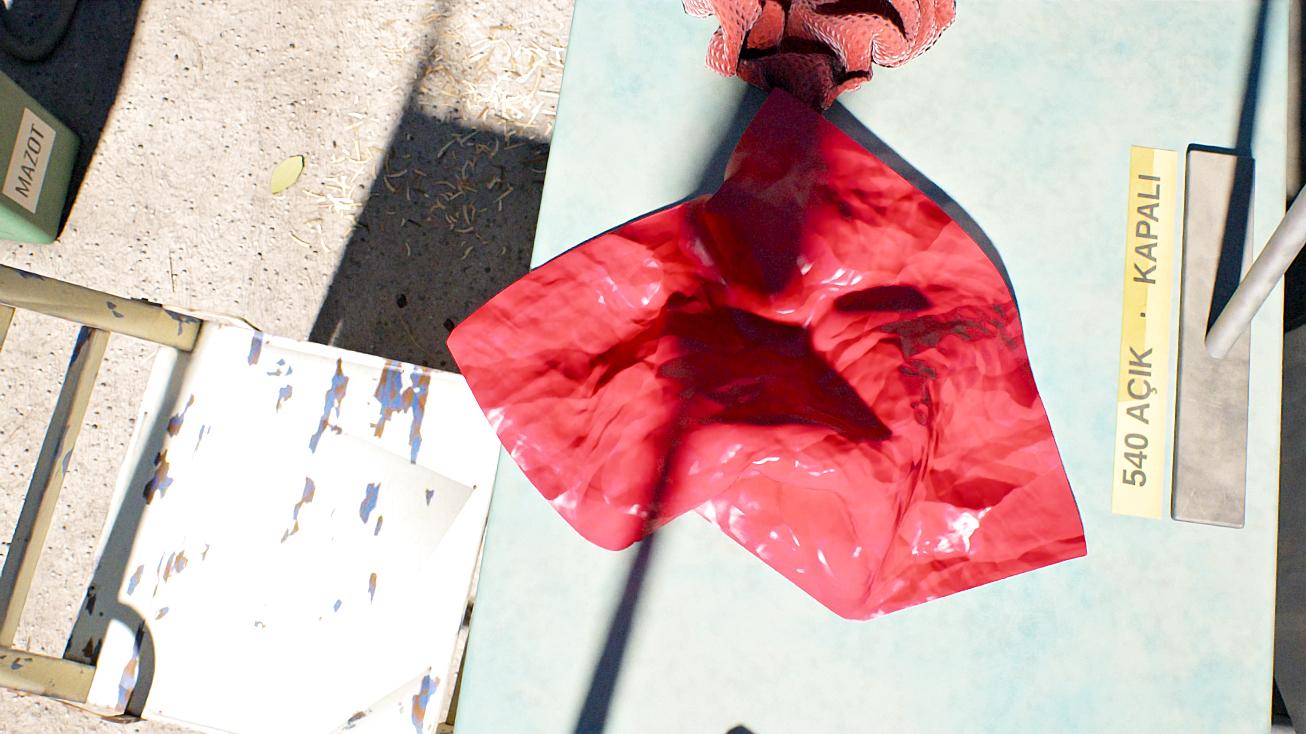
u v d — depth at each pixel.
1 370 1.808
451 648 1.277
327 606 1.286
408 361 1.806
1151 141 0.638
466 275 1.834
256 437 1.326
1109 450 0.602
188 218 1.857
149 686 1.269
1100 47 0.650
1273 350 0.613
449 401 1.334
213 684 1.269
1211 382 0.602
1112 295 0.619
